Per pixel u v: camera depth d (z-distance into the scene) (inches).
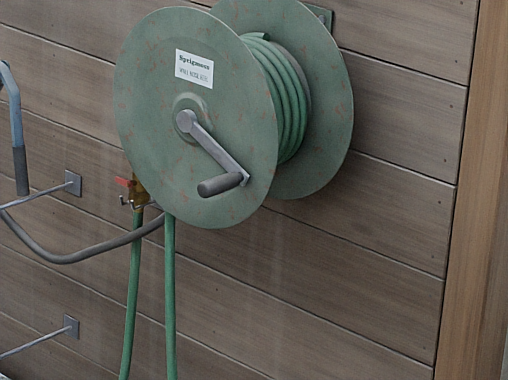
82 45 125.74
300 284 115.86
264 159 99.15
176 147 104.73
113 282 131.25
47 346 140.41
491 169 100.79
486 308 104.58
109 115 125.75
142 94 105.66
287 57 105.96
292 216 114.48
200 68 101.04
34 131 133.22
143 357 131.16
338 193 110.69
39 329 140.50
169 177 106.03
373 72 105.48
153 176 107.03
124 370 127.12
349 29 105.91
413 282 108.10
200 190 97.57
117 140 125.90
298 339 117.56
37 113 132.20
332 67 103.76
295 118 104.15
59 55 128.09
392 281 109.43
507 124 99.02
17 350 132.14
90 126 127.79
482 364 106.80
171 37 102.07
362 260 110.87
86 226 131.74
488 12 97.67
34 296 139.66
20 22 130.48
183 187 105.32
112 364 134.39
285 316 117.87
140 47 104.41
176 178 105.57
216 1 113.94
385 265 109.48
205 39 99.92
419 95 103.28
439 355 108.18
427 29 101.35
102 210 129.71
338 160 105.64
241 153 100.56
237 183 99.39
